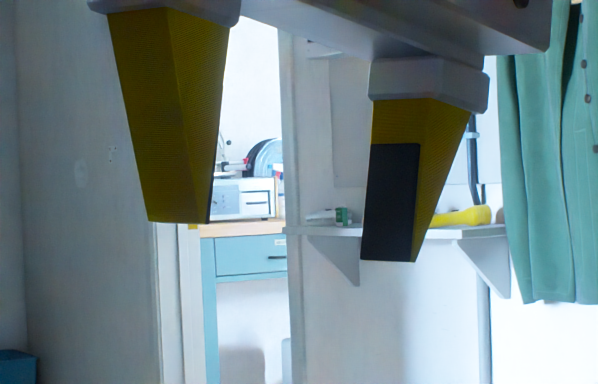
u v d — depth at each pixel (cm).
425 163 37.6
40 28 544.5
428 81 37.7
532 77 280.2
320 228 332.9
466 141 304.3
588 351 278.1
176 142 30.9
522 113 281.5
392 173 37.9
